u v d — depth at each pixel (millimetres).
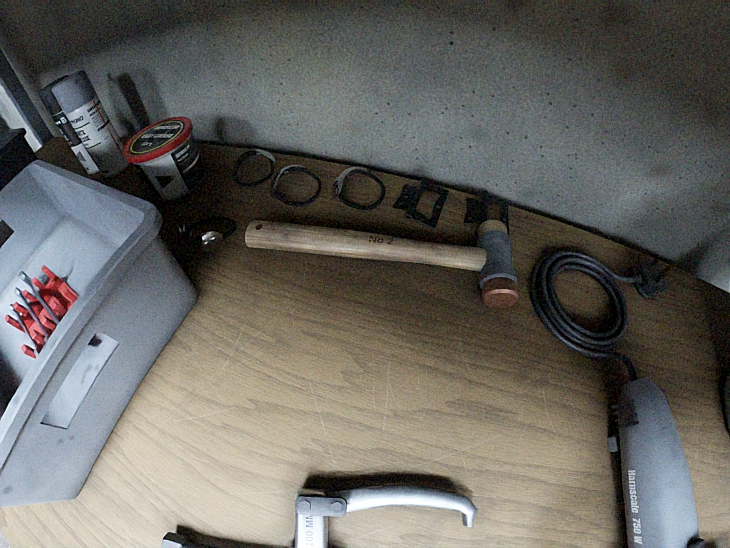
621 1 157
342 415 228
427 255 291
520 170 374
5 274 280
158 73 417
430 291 294
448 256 288
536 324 270
